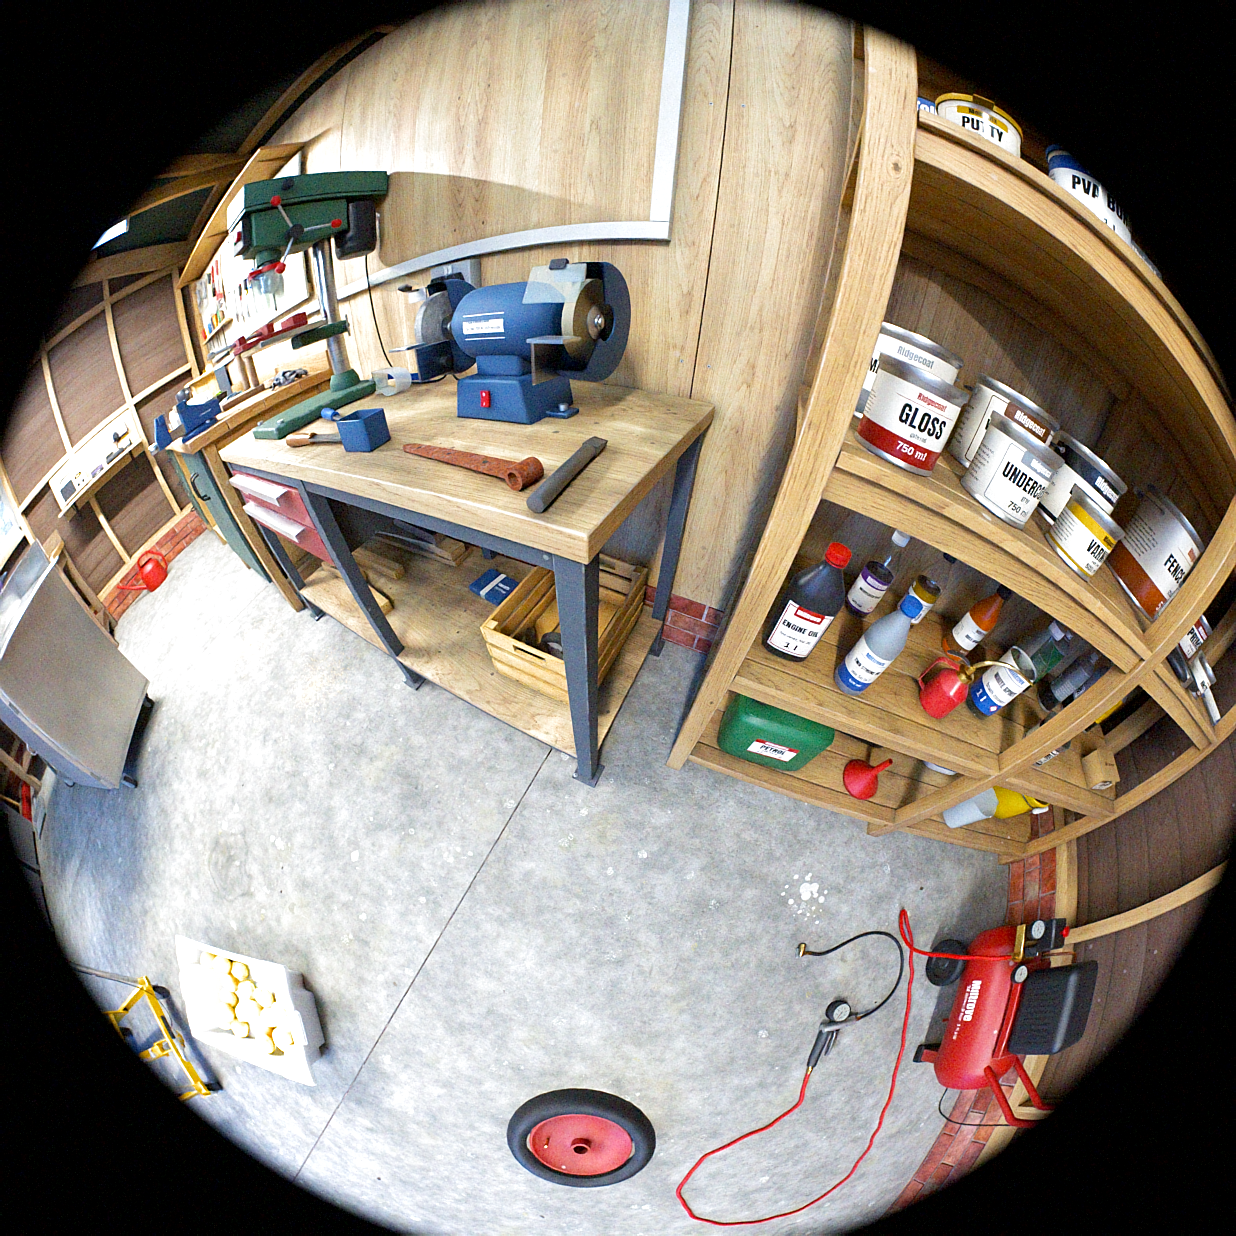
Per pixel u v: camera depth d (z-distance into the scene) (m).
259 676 1.048
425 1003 0.513
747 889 0.779
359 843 0.761
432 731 1.019
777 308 0.497
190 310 0.762
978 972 0.371
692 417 0.606
